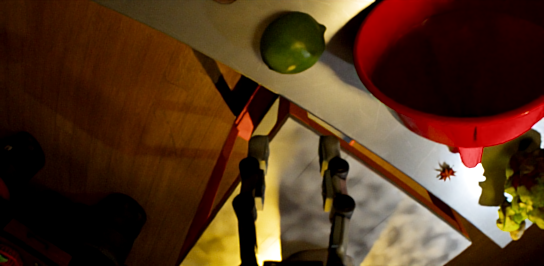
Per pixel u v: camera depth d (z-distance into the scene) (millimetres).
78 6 972
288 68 265
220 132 1337
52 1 949
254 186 159
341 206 147
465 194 404
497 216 431
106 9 992
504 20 202
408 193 412
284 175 397
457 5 231
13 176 1227
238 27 292
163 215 1710
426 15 257
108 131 1372
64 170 1570
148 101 1261
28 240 981
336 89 327
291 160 381
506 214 372
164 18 287
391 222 438
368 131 356
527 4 174
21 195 1804
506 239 470
